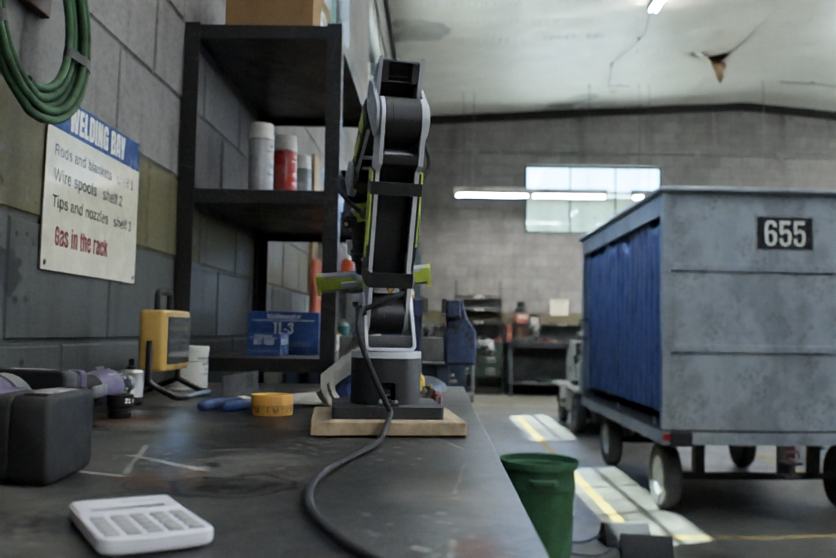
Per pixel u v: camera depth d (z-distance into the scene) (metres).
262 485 0.674
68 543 0.477
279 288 3.384
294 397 1.541
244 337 2.787
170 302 1.552
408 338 1.072
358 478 0.715
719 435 4.498
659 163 14.317
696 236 4.585
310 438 0.969
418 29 10.281
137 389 1.342
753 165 14.294
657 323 4.805
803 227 4.580
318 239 2.921
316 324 2.279
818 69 12.247
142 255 1.803
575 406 8.545
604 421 6.618
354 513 0.578
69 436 0.686
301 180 2.549
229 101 2.524
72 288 1.457
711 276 4.570
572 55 11.504
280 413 1.205
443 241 14.280
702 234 4.585
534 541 0.510
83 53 1.287
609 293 6.123
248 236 2.800
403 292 1.081
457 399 1.570
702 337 4.550
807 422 4.513
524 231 14.272
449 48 10.967
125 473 0.718
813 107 14.168
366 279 1.079
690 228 4.588
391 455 0.849
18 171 1.253
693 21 10.305
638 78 12.669
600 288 6.510
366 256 1.080
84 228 1.490
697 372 4.538
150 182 1.844
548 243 14.255
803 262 4.568
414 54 11.121
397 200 1.094
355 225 1.271
